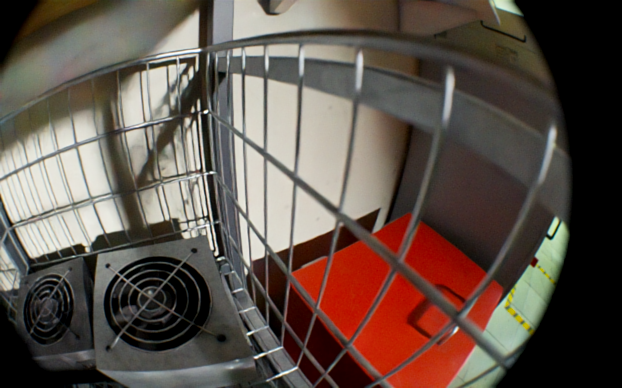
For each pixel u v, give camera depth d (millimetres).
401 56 412
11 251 155
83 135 221
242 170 361
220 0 201
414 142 518
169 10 207
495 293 262
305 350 174
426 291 63
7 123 128
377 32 58
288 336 456
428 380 173
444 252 395
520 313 482
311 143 400
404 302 312
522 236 252
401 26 364
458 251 390
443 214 473
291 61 117
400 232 463
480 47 342
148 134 270
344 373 272
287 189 419
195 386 154
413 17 326
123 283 198
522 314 468
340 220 101
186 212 345
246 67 166
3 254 161
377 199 581
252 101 320
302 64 100
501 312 568
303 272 386
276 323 639
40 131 176
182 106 277
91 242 279
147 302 173
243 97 167
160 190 310
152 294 191
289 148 384
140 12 189
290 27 290
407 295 323
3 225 142
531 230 228
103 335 130
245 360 146
